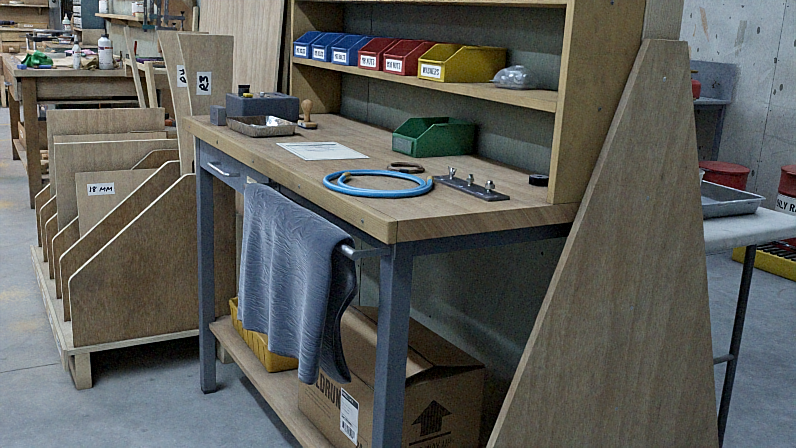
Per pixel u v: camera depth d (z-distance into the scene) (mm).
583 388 1437
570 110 1262
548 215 1298
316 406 1702
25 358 2478
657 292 1476
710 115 4616
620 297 1423
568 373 1404
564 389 1410
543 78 1538
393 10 2032
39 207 3139
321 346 1251
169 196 2295
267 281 1457
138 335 2358
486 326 1788
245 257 1506
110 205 2606
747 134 4404
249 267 1496
